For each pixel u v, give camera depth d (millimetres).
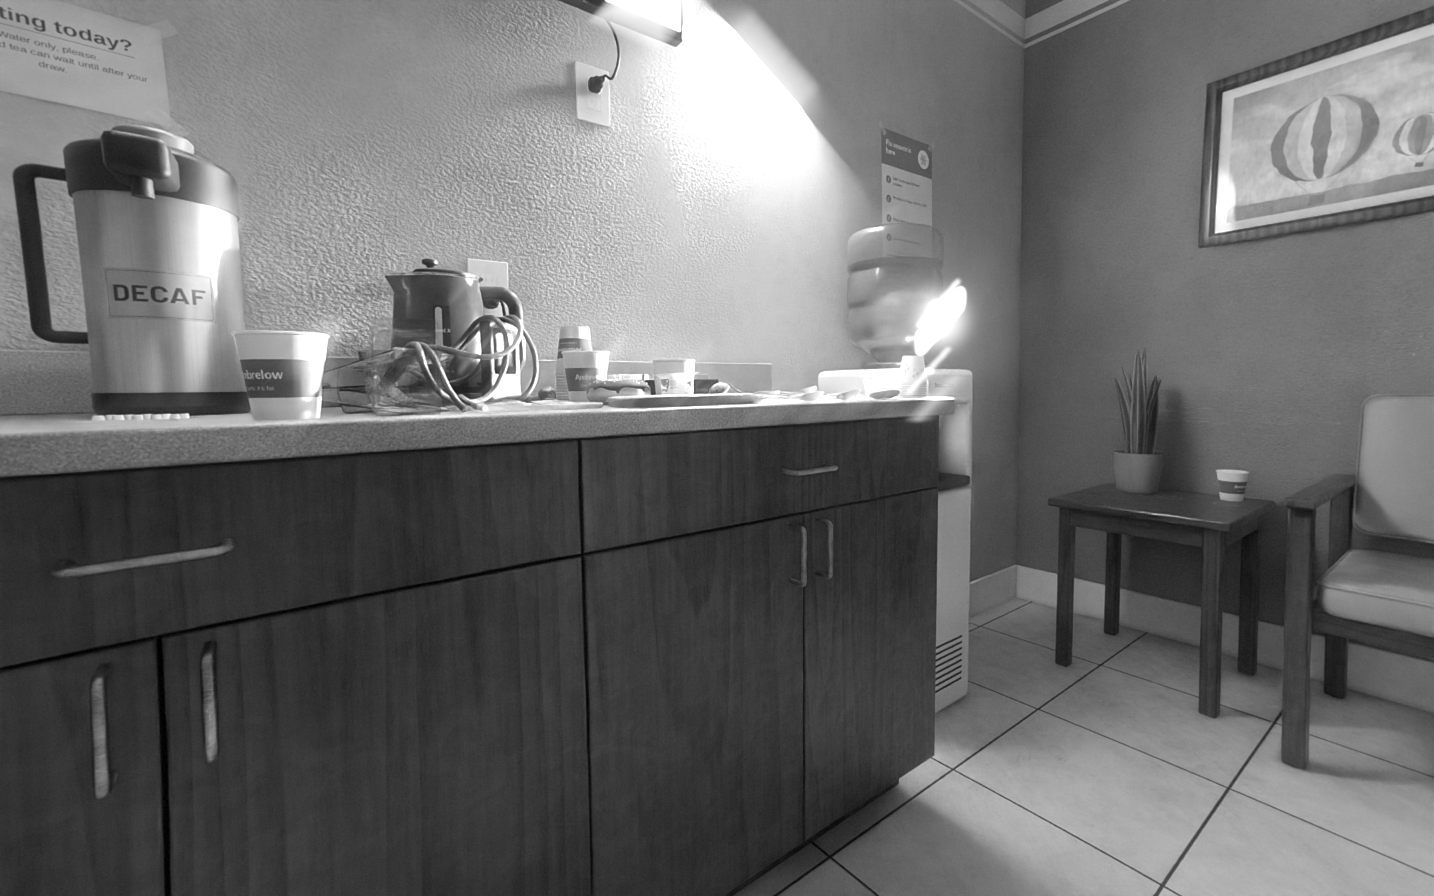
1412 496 1667
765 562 1007
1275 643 1996
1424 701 1765
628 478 844
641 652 869
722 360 1633
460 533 710
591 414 774
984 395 2455
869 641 1185
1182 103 2124
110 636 539
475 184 1228
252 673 598
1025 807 1349
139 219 744
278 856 620
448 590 705
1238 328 2034
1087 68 2350
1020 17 2499
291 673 617
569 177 1349
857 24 1900
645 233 1472
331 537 632
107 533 534
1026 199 2556
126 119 928
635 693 866
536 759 780
